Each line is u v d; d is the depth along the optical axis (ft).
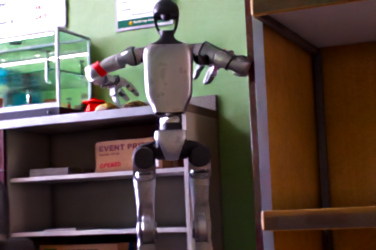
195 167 11.023
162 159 10.841
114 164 12.135
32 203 13.082
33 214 13.083
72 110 12.792
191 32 12.860
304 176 5.494
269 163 4.802
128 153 12.038
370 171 5.731
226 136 12.476
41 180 12.349
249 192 12.251
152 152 10.759
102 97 13.439
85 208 13.339
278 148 4.993
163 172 11.509
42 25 14.000
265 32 4.936
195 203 10.861
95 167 13.322
